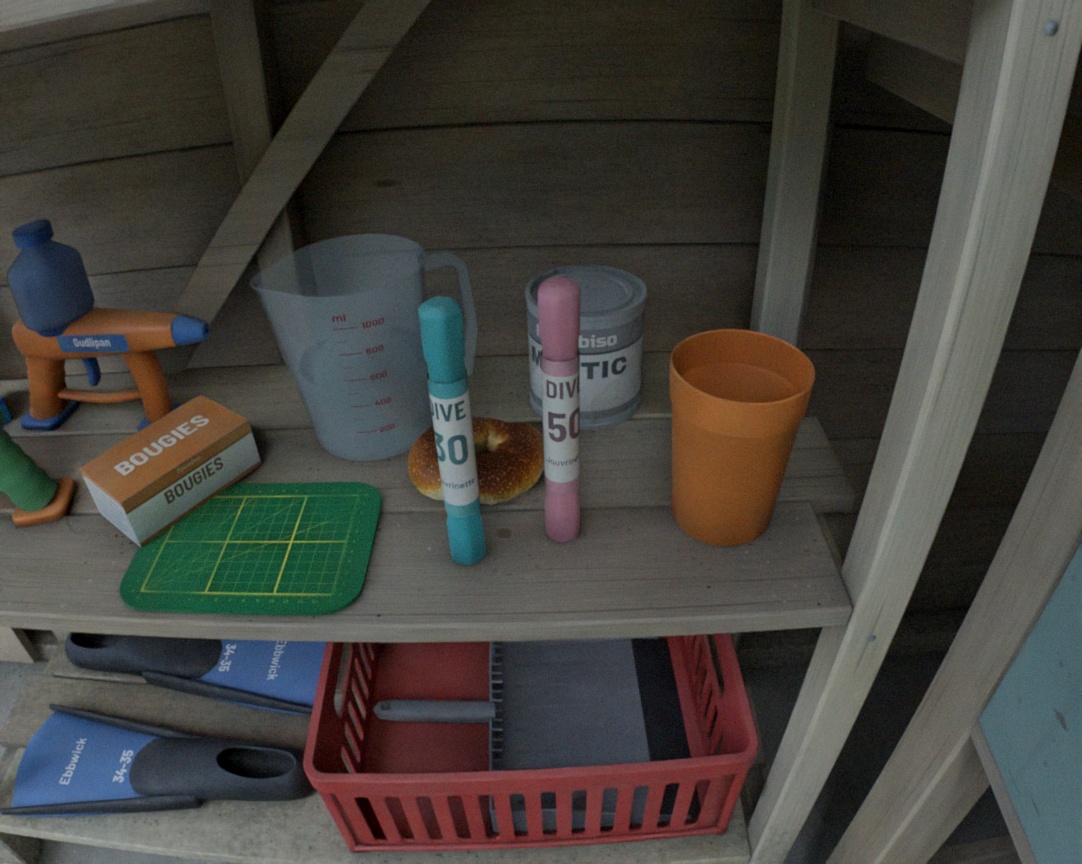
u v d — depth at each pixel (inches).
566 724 32.61
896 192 26.95
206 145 25.65
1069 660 13.21
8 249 27.49
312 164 24.06
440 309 15.75
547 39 23.86
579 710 33.18
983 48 11.15
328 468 23.56
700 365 20.34
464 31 23.65
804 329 30.53
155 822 28.53
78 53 23.17
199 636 18.77
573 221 27.78
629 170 26.62
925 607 41.28
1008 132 11.25
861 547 18.03
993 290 13.04
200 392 27.45
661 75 24.60
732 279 29.21
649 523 21.20
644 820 27.05
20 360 30.69
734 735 26.63
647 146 26.09
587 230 27.99
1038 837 13.60
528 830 27.08
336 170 26.40
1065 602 13.47
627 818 26.84
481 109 25.26
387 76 24.47
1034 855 13.65
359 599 19.14
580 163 26.46
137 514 20.00
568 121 25.64
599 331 22.79
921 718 19.98
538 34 23.76
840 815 33.45
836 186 26.88
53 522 21.57
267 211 24.92
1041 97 10.85
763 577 19.38
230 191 26.68
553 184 26.92
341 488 22.54
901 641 40.15
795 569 19.56
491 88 24.83
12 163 25.37
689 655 34.52
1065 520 13.77
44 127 24.66
